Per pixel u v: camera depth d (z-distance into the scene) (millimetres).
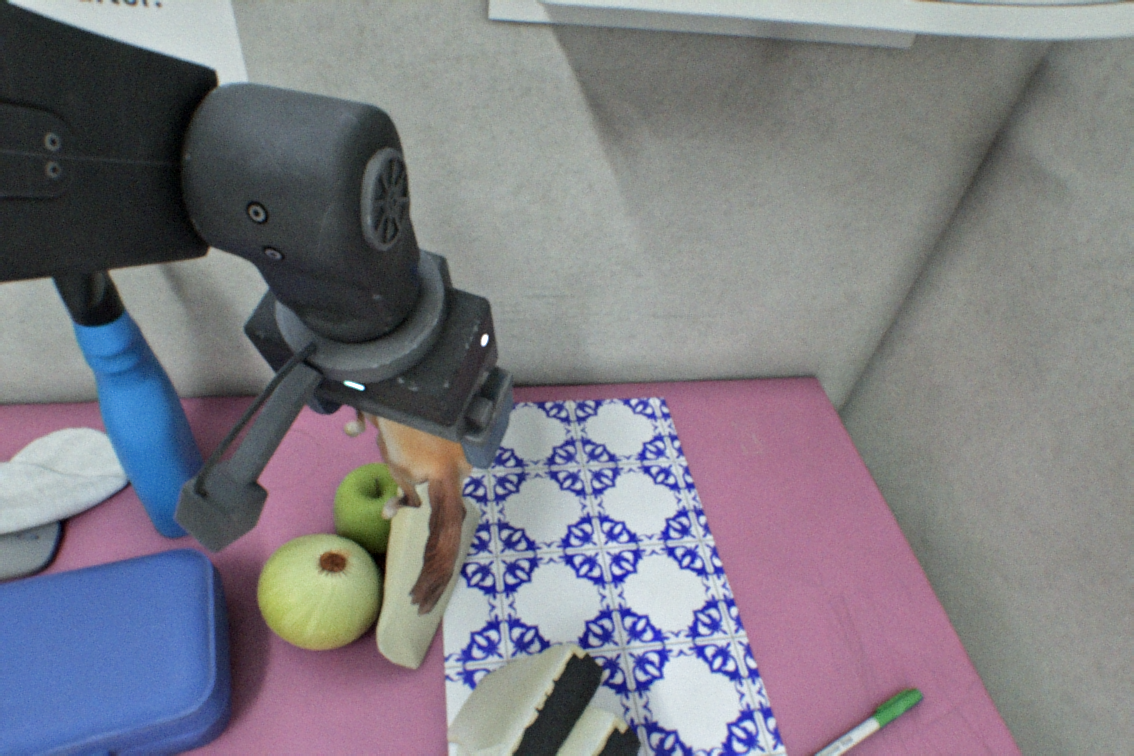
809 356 839
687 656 598
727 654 603
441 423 322
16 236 173
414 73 534
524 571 635
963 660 624
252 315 311
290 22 495
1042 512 619
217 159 213
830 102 603
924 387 766
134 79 198
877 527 715
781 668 601
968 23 344
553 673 436
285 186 212
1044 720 625
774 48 562
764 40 556
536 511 680
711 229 682
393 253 258
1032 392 626
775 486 736
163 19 481
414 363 300
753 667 597
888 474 833
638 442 754
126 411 539
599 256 685
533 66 544
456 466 392
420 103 552
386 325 277
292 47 507
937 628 643
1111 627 560
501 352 758
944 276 729
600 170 618
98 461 663
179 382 721
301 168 210
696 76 569
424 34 515
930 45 578
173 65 211
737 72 572
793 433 791
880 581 671
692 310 756
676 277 719
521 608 610
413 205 615
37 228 179
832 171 655
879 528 714
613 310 739
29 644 475
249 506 278
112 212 201
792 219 688
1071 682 597
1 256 171
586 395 797
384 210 234
